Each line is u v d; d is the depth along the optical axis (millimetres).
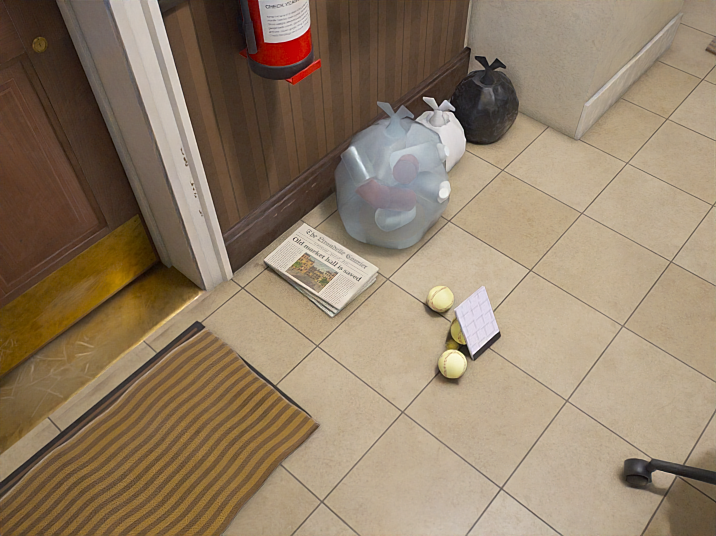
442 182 1901
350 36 1842
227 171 1741
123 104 1468
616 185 2190
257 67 1477
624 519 1535
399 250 2029
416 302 1911
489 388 1742
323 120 1953
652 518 1536
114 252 1831
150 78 1378
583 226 2082
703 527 1523
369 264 1955
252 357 1804
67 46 1409
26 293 1670
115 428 1667
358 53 1912
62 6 1330
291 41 1422
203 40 1450
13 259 1597
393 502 1563
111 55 1349
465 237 2058
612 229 2074
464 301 1730
